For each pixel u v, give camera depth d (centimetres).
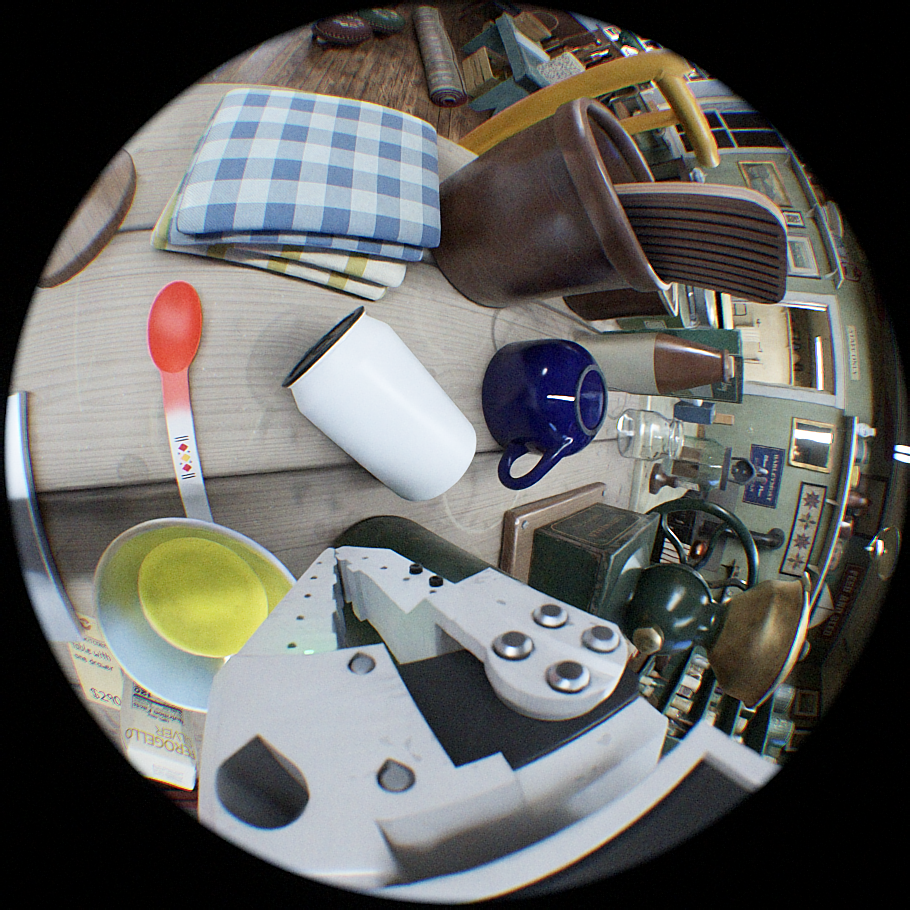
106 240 6.6
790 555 169.1
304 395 13.8
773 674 12.0
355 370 13.3
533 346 24.6
